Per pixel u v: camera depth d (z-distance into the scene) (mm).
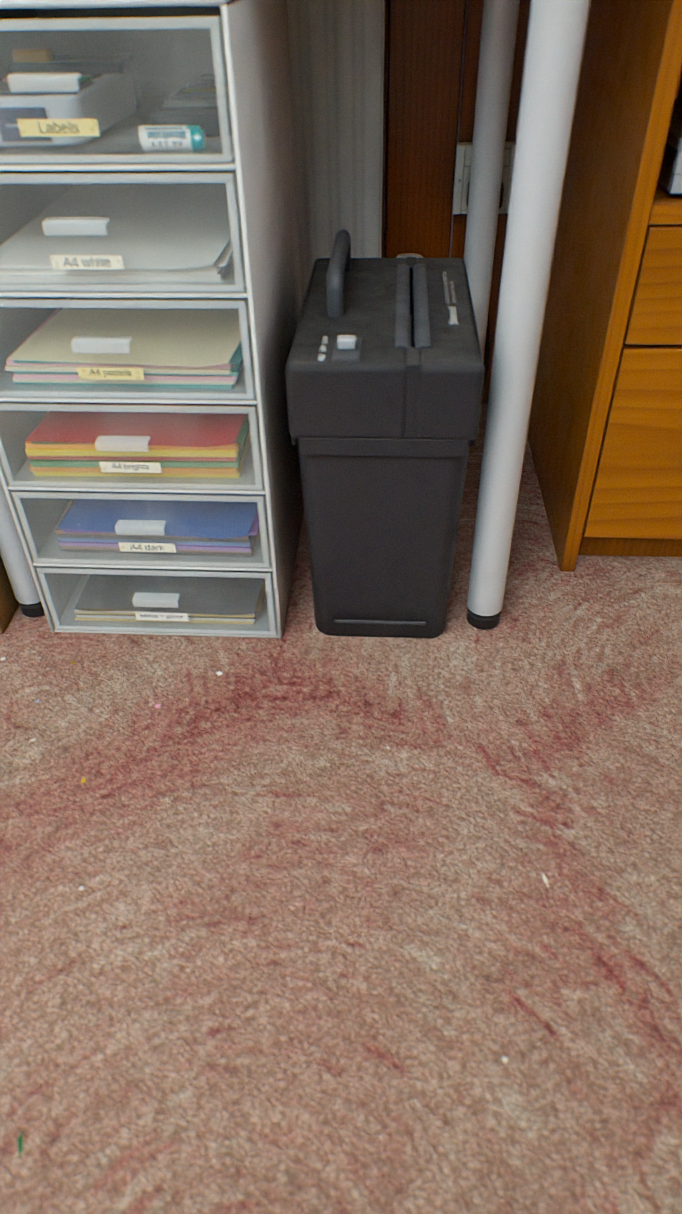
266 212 737
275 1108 552
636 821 723
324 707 837
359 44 994
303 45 999
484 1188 515
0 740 812
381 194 1097
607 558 1027
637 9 743
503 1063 571
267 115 729
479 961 627
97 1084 566
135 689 863
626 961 625
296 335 756
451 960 628
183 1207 510
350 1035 587
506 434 765
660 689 848
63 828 729
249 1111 551
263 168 715
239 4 594
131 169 621
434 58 1069
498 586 884
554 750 787
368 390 713
